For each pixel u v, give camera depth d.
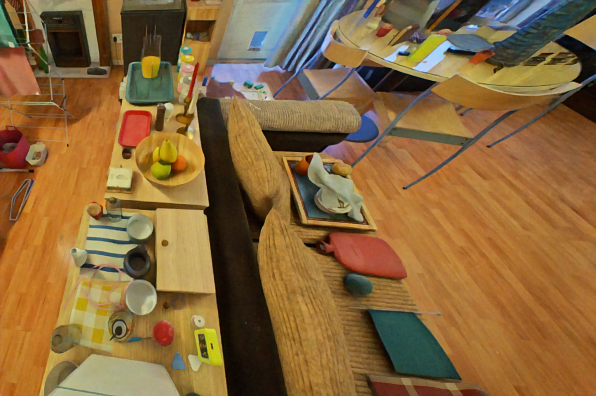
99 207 0.763
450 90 1.129
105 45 2.574
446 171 1.668
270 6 2.301
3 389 1.086
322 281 0.603
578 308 1.145
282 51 2.430
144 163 0.851
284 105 1.220
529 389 0.987
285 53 2.496
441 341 1.099
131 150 0.932
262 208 0.855
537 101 1.041
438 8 1.398
